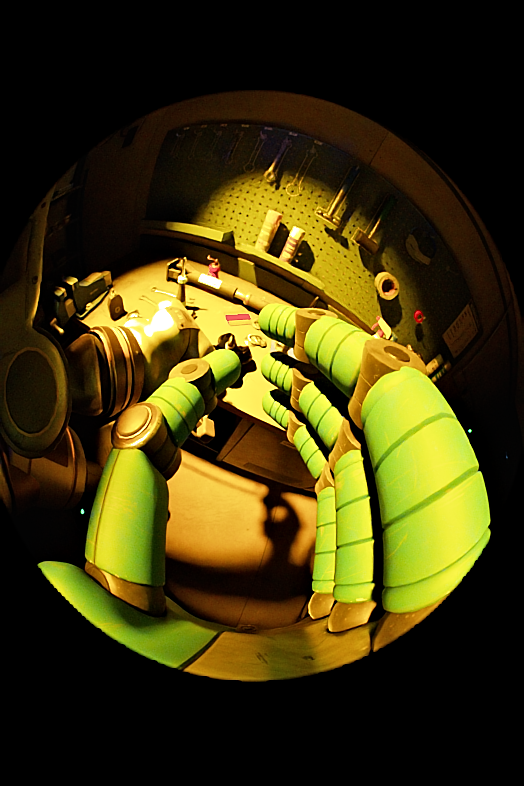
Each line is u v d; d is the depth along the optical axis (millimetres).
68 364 69
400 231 377
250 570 820
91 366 87
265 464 894
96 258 844
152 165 319
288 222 585
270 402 153
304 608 642
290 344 105
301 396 106
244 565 834
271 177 389
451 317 480
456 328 490
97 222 563
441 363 629
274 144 255
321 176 345
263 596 697
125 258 673
